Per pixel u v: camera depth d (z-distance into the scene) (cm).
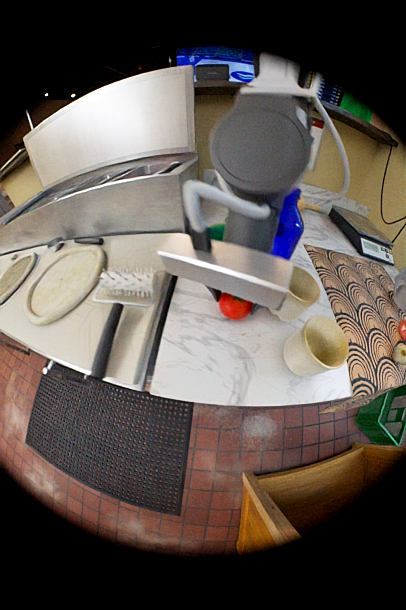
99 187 32.5
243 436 78.4
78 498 41.9
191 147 43.4
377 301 27.6
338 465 47.5
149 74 19.3
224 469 65.9
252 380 21.0
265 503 31.5
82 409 84.9
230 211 14.2
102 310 28.8
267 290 8.4
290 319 24.3
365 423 59.8
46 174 45.8
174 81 22.3
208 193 6.3
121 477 59.2
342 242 43.2
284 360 22.3
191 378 21.6
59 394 88.9
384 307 26.4
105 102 25.7
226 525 39.4
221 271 9.0
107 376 21.5
